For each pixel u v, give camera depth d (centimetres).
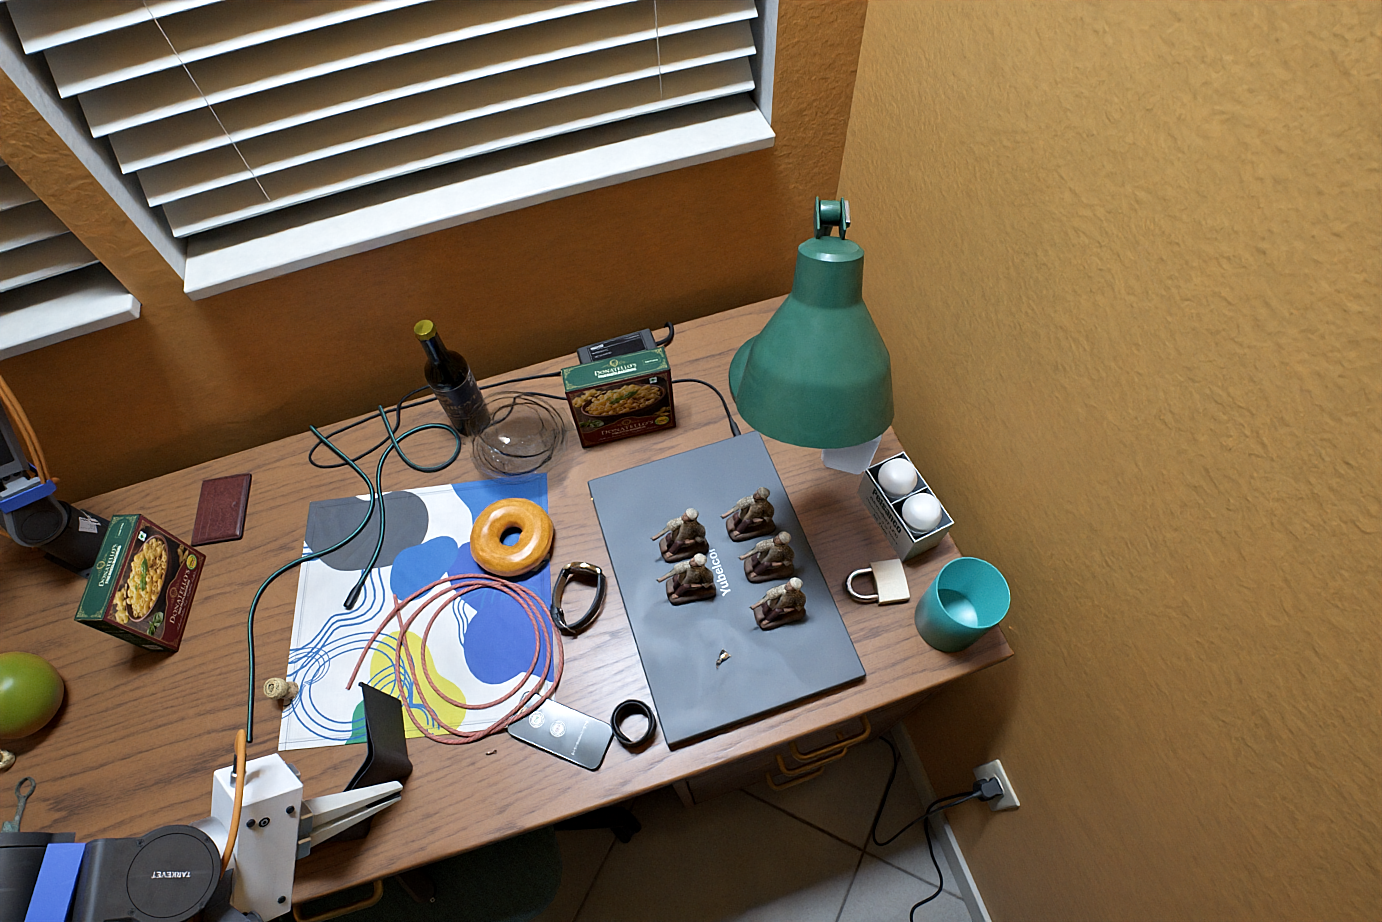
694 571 78.6
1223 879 61.4
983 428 81.8
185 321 83.1
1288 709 50.0
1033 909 104.7
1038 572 79.1
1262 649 51.0
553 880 96.6
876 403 61.3
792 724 78.6
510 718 79.7
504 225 87.4
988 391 78.5
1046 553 76.5
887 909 132.2
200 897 41.6
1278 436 45.1
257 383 95.3
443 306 95.2
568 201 87.5
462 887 95.9
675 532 83.4
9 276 73.8
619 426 94.3
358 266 85.2
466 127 79.8
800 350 59.3
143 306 79.3
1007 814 104.9
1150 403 55.6
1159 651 62.6
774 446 95.8
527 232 89.4
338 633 85.1
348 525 92.1
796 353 59.5
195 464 104.4
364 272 86.3
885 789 142.8
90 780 77.4
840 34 79.2
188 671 83.5
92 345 81.1
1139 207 50.7
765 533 86.9
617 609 85.8
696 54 79.7
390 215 81.5
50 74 62.1
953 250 76.7
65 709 81.5
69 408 87.6
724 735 78.3
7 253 73.2
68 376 83.5
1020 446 75.6
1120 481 61.7
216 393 94.3
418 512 92.7
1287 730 50.5
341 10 64.0
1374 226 35.5
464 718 79.9
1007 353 72.9
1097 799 79.3
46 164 62.9
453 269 90.5
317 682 82.3
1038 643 83.2
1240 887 59.5
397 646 83.3
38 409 85.9
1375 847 45.2
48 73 61.8
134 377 87.2
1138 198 50.6
